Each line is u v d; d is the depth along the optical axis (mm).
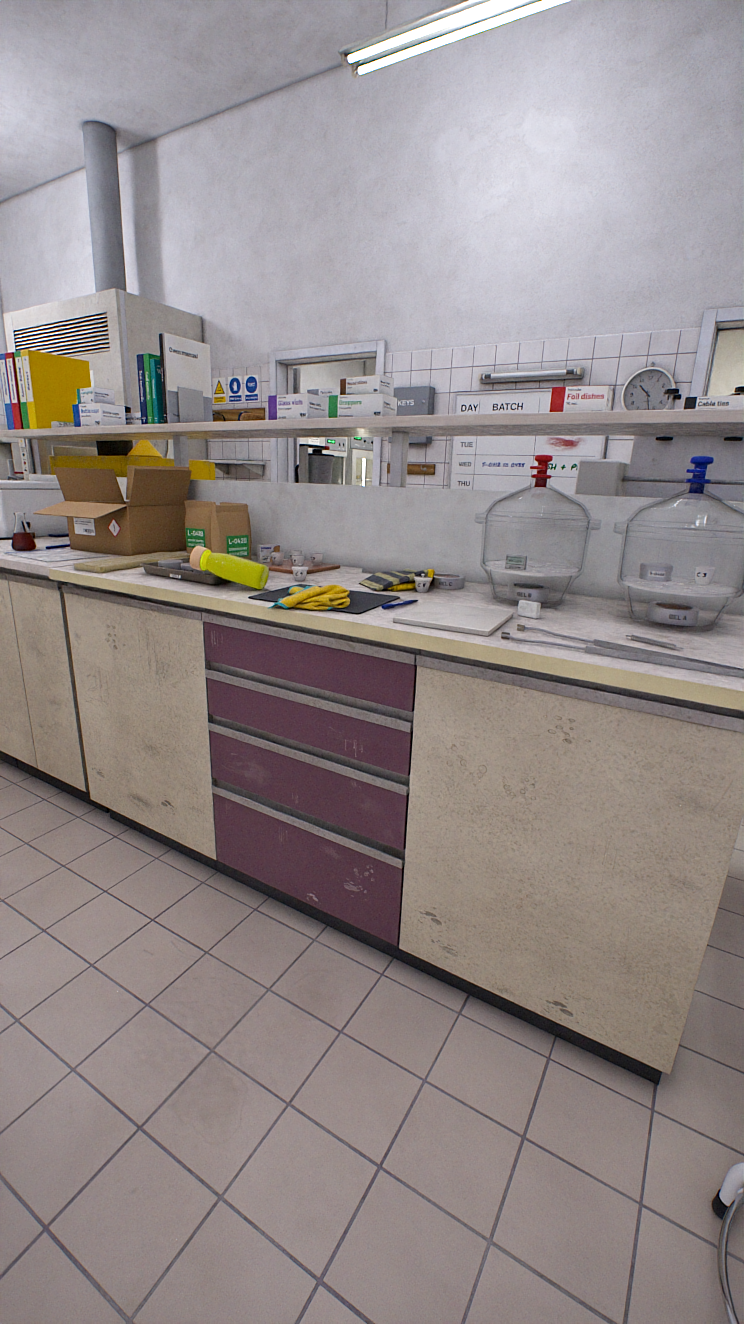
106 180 4429
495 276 3495
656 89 2876
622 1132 1076
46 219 5376
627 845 1016
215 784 1598
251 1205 947
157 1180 976
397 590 1495
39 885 1678
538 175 3243
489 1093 1142
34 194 5379
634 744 967
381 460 4187
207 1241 897
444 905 1264
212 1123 1070
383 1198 964
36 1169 983
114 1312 811
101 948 1463
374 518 1811
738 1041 1264
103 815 2038
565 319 3358
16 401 2471
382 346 3953
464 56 3279
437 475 3995
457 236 3549
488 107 3284
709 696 858
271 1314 817
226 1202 951
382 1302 835
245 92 3936
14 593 1882
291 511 1971
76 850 1842
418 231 3662
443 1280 861
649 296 3118
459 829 1194
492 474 3785
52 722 1958
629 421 1288
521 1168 1013
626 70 2918
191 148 4373
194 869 1776
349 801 1334
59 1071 1152
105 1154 1011
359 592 1446
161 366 1995
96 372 4331
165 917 1576
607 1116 1104
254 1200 954
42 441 2685
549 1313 827
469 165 3413
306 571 1596
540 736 1051
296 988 1370
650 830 988
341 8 3183
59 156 4800
